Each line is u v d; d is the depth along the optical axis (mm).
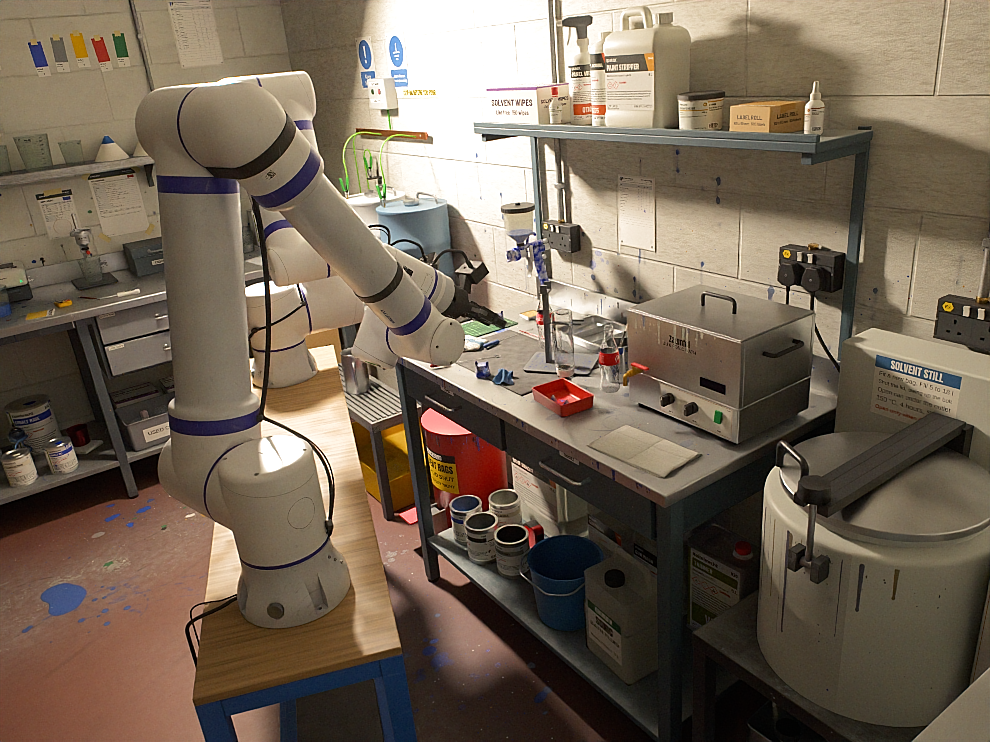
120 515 3412
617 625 1976
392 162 3411
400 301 1465
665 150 2116
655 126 1893
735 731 2090
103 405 3356
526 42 2456
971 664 1351
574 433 1811
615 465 1660
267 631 1327
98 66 3529
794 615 1420
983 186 1492
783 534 1398
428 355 1562
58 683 2484
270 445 1340
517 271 2864
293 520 1287
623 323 2427
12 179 3265
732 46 1853
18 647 2661
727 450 1677
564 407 1878
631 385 1903
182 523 3306
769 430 1742
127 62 3589
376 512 3253
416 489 2645
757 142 1612
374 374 4290
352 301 2359
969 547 1265
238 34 3827
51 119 3481
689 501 1671
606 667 2087
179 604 2801
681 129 1773
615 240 2383
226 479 1259
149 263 3640
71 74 3478
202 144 1176
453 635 2529
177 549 3128
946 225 1569
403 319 1493
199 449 1358
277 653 1275
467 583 2768
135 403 3689
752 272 1996
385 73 3237
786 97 1776
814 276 1775
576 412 1905
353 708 1953
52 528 3361
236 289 1339
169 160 1247
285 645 1291
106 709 2363
